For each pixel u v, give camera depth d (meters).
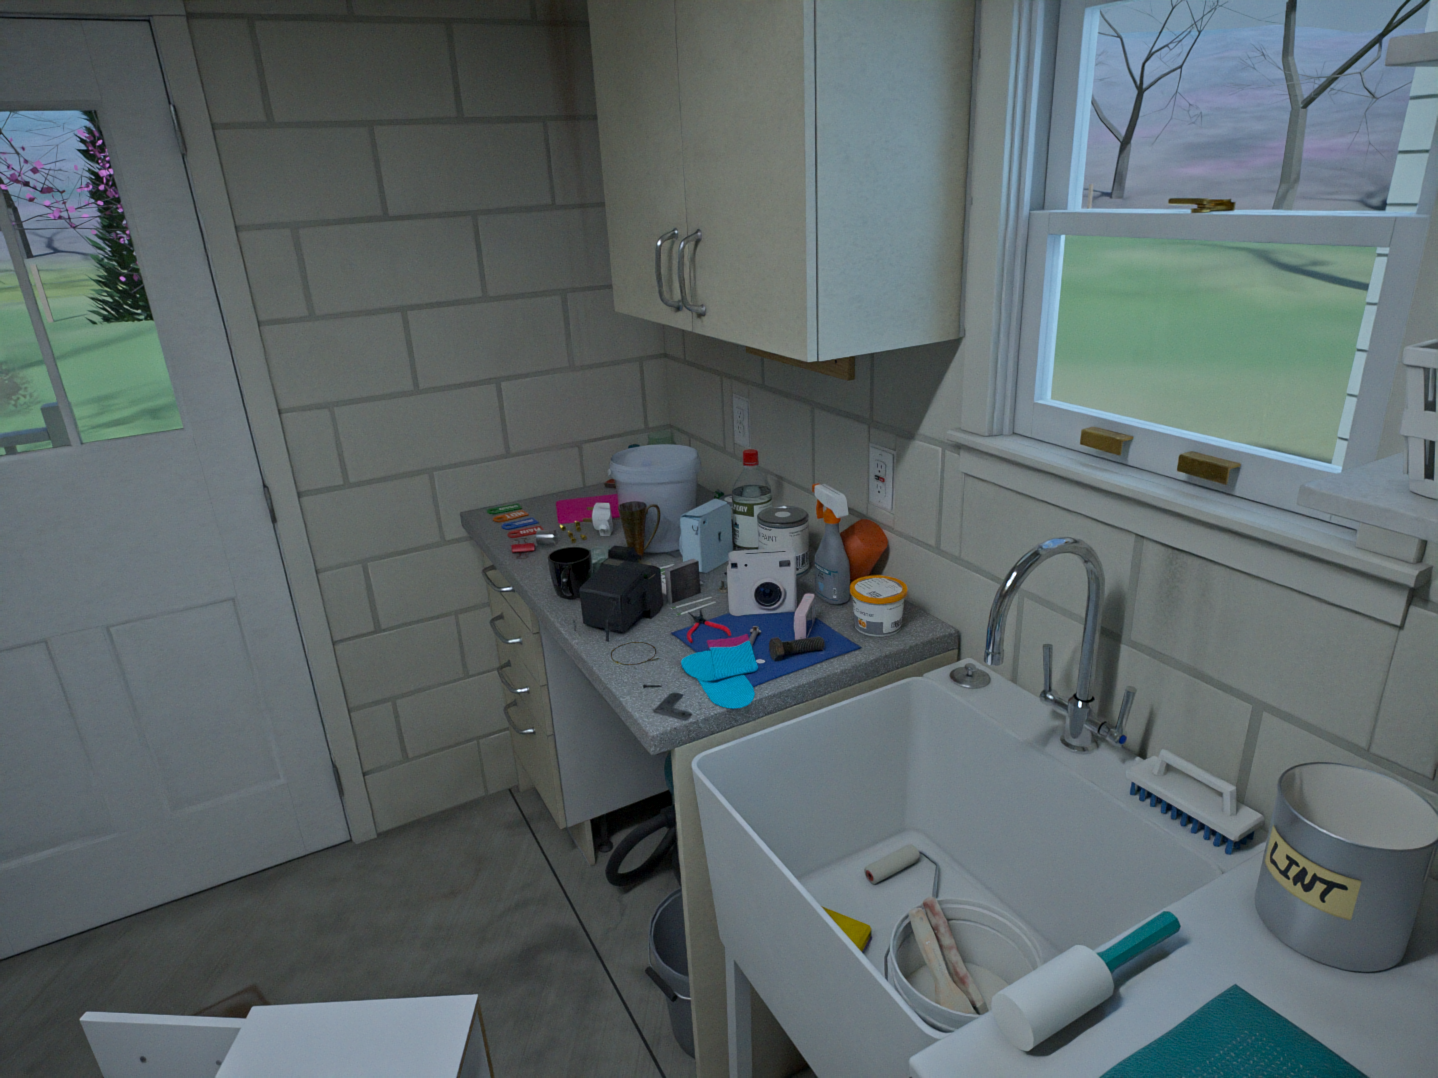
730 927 1.418
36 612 2.008
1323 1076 0.781
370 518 2.291
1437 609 0.966
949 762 1.554
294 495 2.175
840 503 1.692
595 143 2.272
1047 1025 0.808
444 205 2.149
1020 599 1.516
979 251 1.408
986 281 1.409
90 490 1.986
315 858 2.489
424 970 2.114
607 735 2.300
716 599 1.815
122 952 2.211
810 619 1.655
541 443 2.446
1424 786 1.017
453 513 2.389
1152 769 1.249
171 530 2.086
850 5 1.221
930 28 1.290
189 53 1.824
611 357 2.466
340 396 2.169
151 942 2.236
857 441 1.823
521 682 2.347
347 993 2.065
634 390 2.530
